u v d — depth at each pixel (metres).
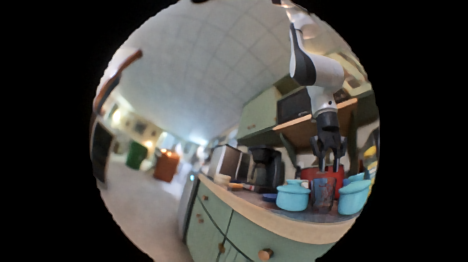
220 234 0.241
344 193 0.067
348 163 0.269
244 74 0.986
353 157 0.230
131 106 2.520
